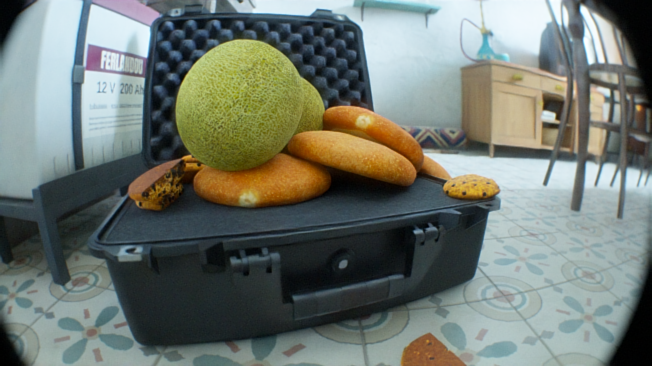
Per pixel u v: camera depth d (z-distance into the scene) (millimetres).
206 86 280
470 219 340
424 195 396
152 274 236
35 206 301
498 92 1630
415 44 2035
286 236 257
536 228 575
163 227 275
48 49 288
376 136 429
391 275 289
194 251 233
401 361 242
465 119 2060
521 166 1471
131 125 582
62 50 323
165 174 327
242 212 327
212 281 257
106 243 211
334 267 285
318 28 639
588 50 1504
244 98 283
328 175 398
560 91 1601
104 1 394
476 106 1867
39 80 286
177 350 263
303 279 287
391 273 293
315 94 478
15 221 414
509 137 1690
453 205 325
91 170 427
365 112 432
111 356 229
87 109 422
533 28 1939
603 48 731
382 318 334
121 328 278
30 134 298
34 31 262
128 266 227
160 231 264
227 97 280
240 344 286
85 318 276
